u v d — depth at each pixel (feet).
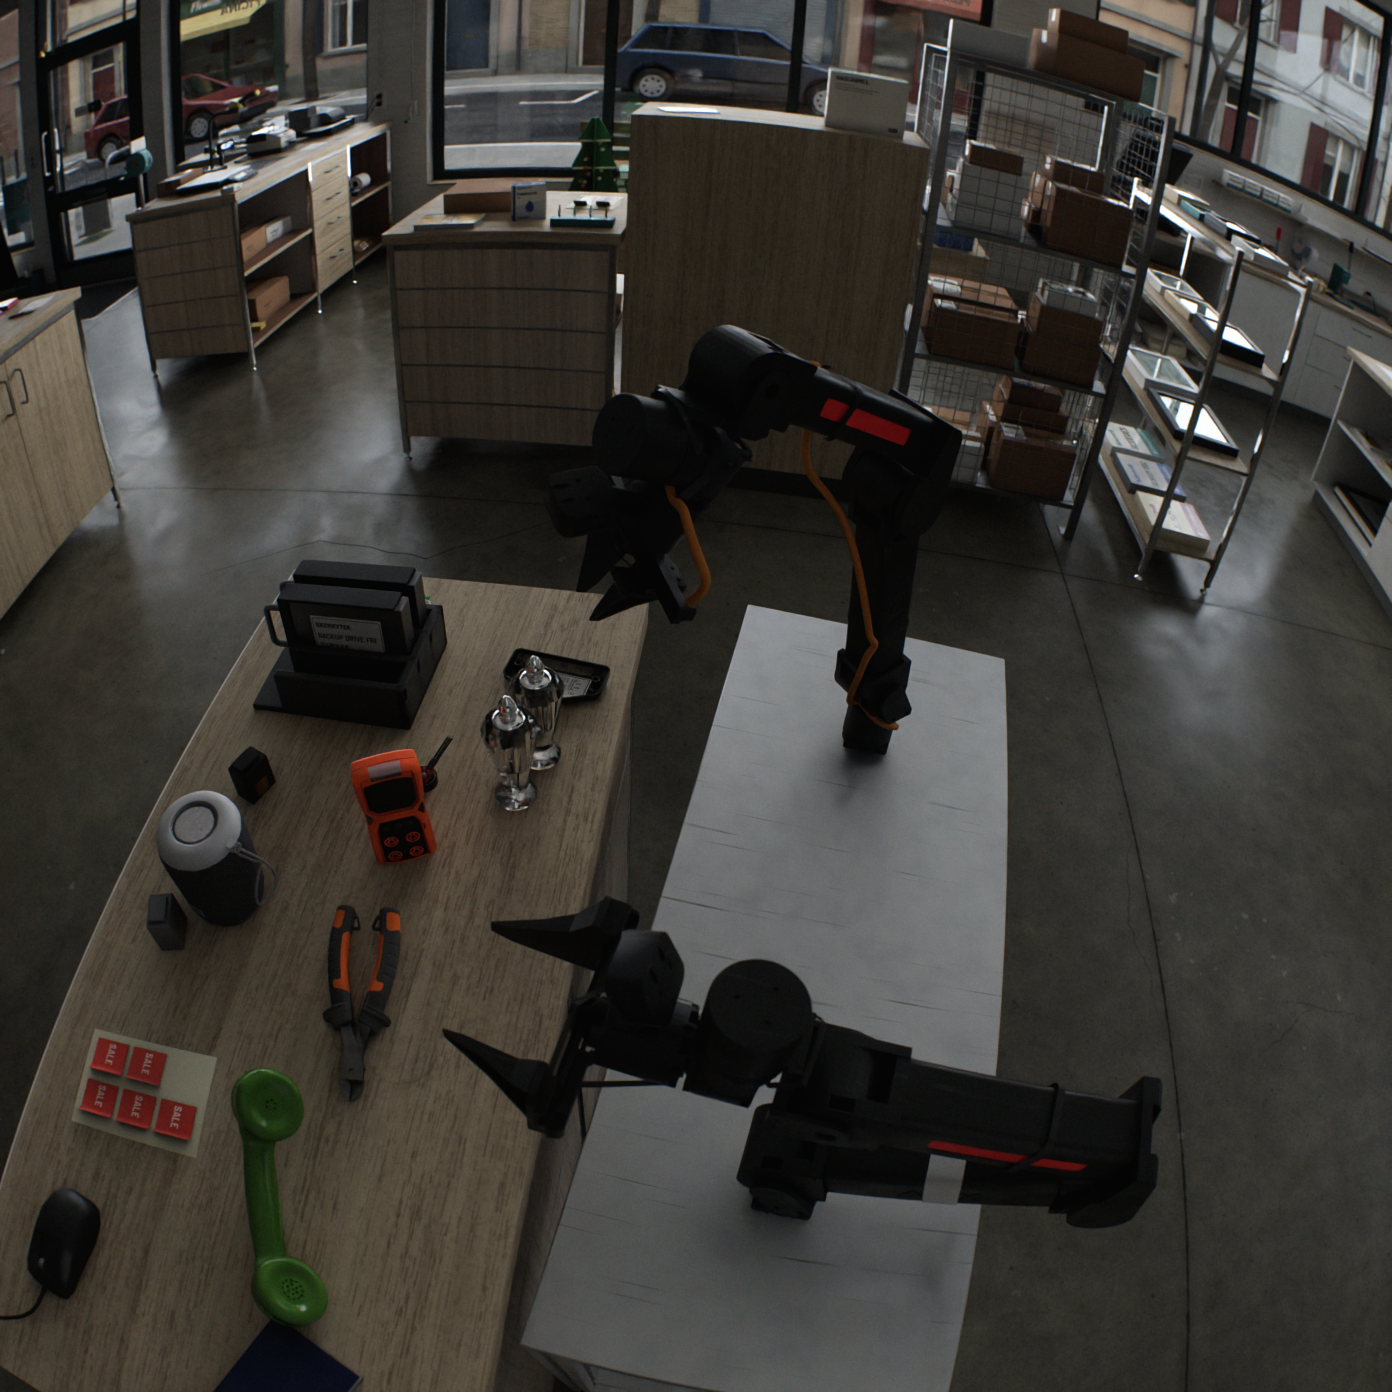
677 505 2.323
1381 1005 5.894
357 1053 2.445
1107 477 10.924
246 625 8.494
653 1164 2.534
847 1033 1.916
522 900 2.910
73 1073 2.264
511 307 9.204
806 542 9.827
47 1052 2.292
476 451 10.882
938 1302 2.212
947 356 9.080
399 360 9.740
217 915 2.621
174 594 8.810
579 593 3.990
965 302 8.552
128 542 9.487
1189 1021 5.956
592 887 3.575
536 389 9.903
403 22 13.393
